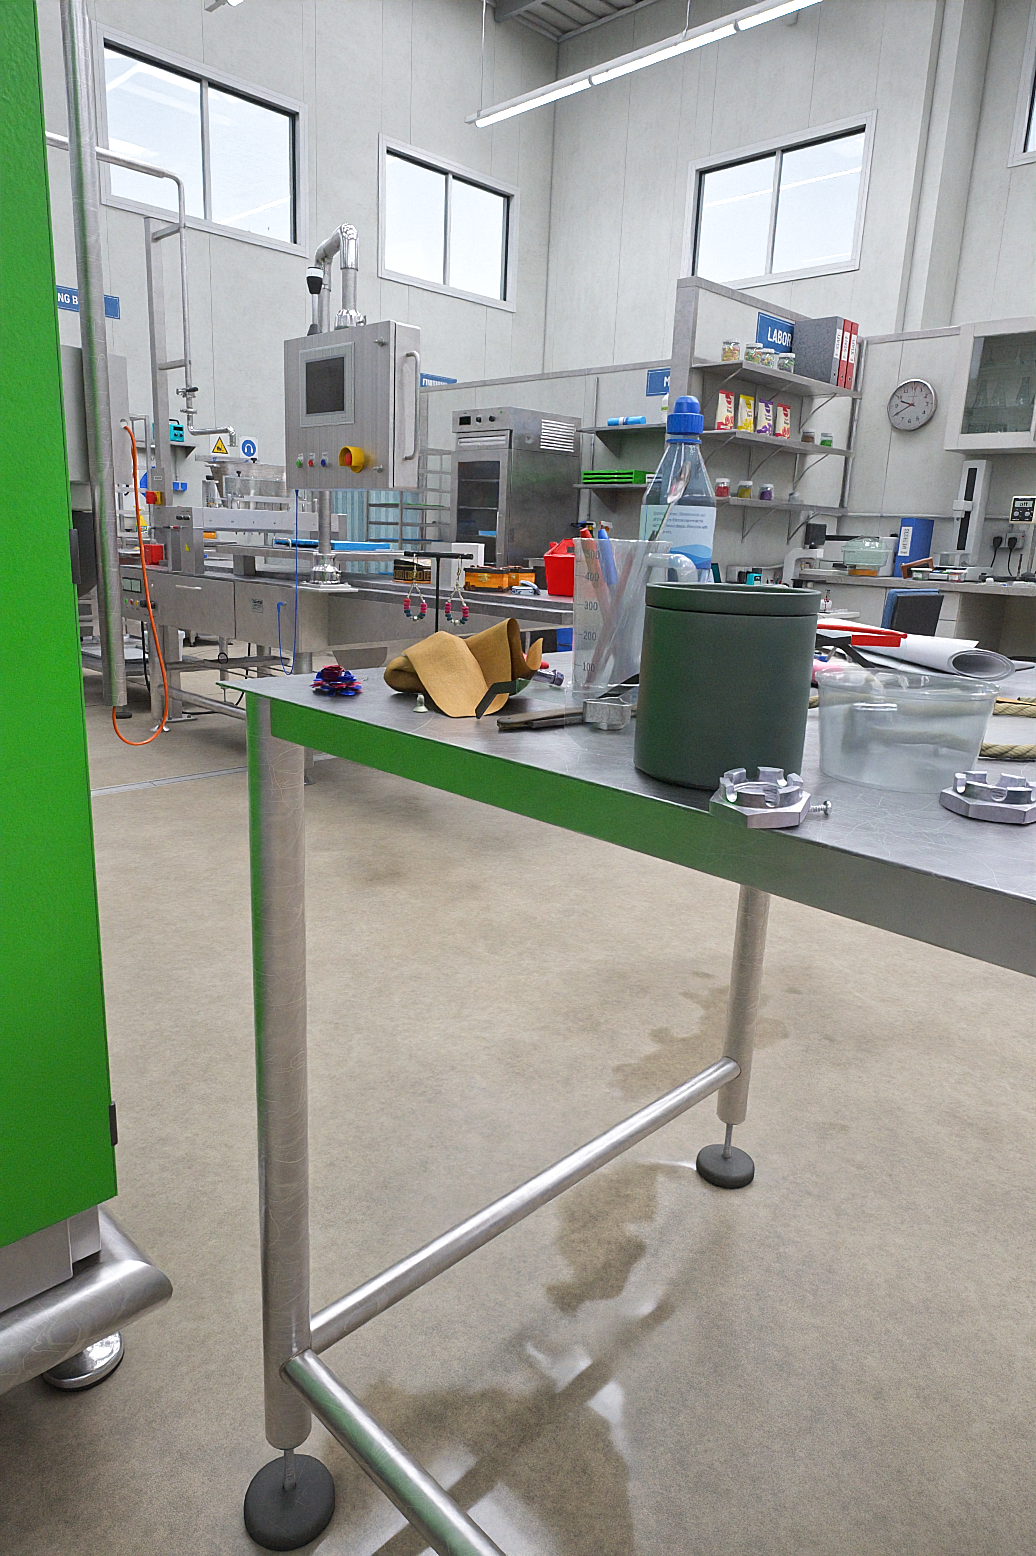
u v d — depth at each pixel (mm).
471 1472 1135
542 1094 1906
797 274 9227
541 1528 1074
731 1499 1115
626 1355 1306
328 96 9006
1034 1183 1696
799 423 5371
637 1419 1212
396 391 3060
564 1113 1846
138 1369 1254
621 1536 1069
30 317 840
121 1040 2041
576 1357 1299
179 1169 1644
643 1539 1067
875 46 8451
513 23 10302
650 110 10087
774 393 5138
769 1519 1094
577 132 10766
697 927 2757
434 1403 1223
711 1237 1533
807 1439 1194
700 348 4619
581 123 10711
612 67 8464
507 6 9977
